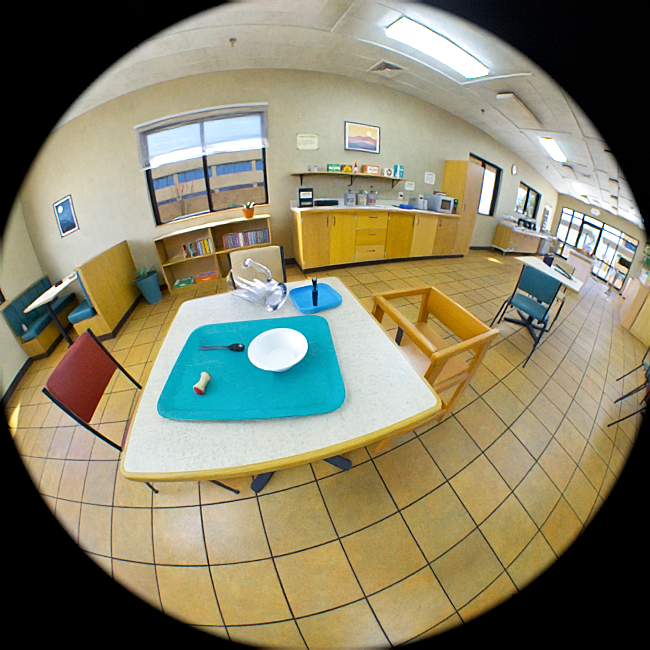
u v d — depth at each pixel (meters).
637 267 2.248
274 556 0.550
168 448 0.320
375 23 0.684
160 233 2.251
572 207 4.442
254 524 0.665
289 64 1.438
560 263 1.671
